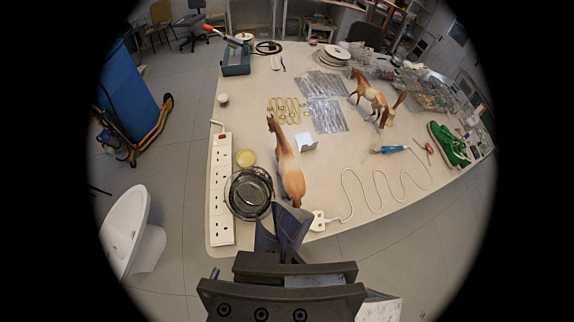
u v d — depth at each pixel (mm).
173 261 818
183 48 2109
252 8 2313
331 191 431
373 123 593
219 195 357
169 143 1245
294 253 130
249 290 70
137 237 540
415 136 603
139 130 1026
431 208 1260
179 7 1832
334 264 90
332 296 68
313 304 67
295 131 517
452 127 731
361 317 259
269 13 2465
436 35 2304
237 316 57
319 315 61
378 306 271
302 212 295
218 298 65
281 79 647
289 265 89
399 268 972
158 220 924
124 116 834
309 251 1002
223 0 2042
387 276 942
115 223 569
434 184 491
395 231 1124
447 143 538
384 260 1003
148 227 716
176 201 1023
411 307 800
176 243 882
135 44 1764
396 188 461
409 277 933
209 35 2306
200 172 1166
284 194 410
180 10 1886
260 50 760
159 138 1253
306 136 511
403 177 486
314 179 442
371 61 894
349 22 2268
